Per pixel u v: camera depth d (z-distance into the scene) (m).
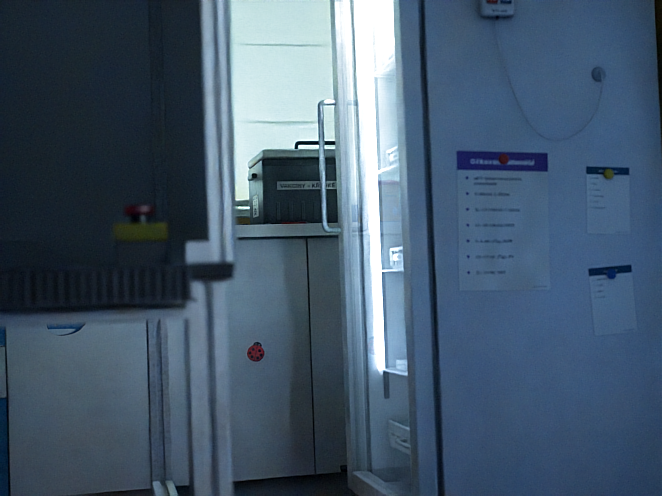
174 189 2.173
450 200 2.094
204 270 1.224
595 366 2.159
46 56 2.392
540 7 2.163
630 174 2.199
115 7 2.434
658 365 2.196
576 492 2.136
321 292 3.016
